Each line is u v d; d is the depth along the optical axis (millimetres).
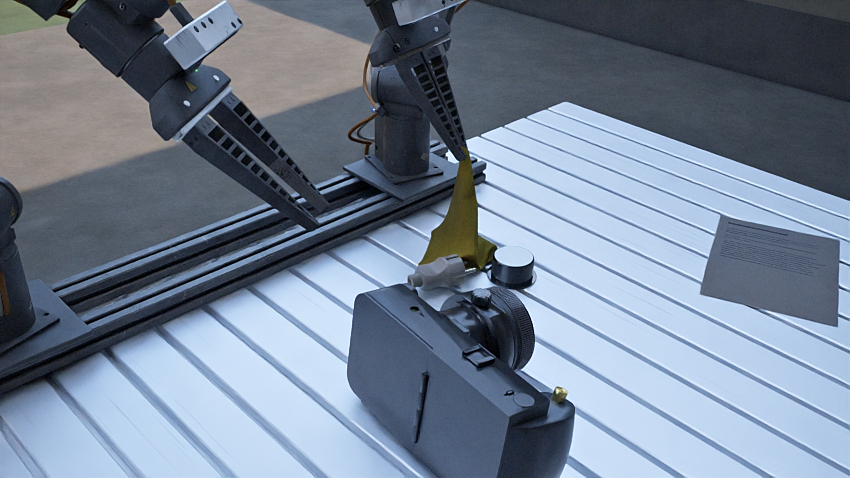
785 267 1036
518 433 635
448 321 735
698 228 1124
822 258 1058
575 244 1073
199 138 673
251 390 820
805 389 843
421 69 951
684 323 933
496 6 5208
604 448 765
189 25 635
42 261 2601
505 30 4789
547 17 4964
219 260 964
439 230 1070
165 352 867
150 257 966
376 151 1184
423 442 724
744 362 877
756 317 946
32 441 756
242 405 815
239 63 4199
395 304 749
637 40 4593
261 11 4990
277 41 4515
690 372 860
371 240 1077
